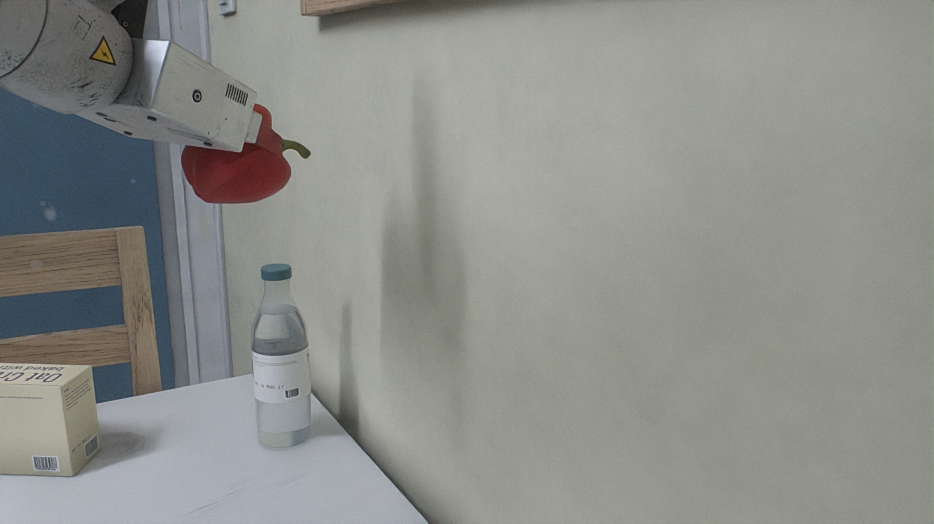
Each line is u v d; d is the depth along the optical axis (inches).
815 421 13.73
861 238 12.55
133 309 39.11
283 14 38.05
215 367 94.60
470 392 25.24
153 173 84.12
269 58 41.06
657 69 16.13
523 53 20.35
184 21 83.96
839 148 12.71
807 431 13.90
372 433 33.83
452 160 24.48
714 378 15.73
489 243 23.05
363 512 28.66
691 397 16.37
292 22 36.96
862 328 12.72
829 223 13.03
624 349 18.12
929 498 12.06
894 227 12.04
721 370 15.54
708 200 15.32
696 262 15.80
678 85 15.67
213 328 93.37
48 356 37.79
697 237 15.69
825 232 13.12
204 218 89.85
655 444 17.55
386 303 30.68
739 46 14.23
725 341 15.36
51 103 18.06
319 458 32.63
